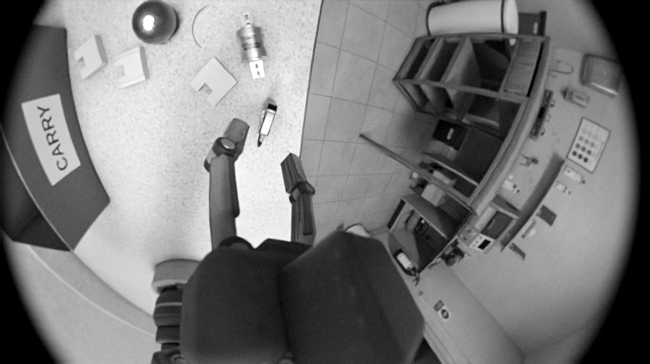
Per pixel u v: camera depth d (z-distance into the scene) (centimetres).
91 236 13.1
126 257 18.3
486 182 48.9
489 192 47.8
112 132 10.6
